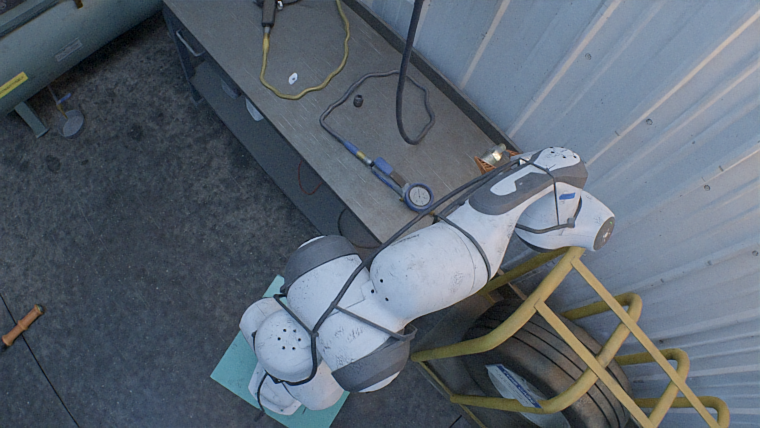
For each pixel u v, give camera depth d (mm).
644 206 1184
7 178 1949
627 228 1293
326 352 561
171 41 2401
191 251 2020
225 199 2136
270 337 594
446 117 1452
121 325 1839
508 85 1317
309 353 600
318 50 1464
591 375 1108
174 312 1909
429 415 1943
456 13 1283
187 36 1574
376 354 543
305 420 1122
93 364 1749
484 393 2011
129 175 2088
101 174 2062
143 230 2010
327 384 814
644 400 1605
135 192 2065
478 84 1420
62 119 2081
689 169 991
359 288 574
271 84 1388
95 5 1770
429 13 1368
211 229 2073
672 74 878
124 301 1879
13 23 1532
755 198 869
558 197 705
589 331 1814
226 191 2150
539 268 1791
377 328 546
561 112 1221
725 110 819
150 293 1917
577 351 1121
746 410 1257
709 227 1034
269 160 2008
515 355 1447
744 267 997
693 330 1269
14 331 1667
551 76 1148
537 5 1047
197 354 1865
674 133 969
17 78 1665
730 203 939
